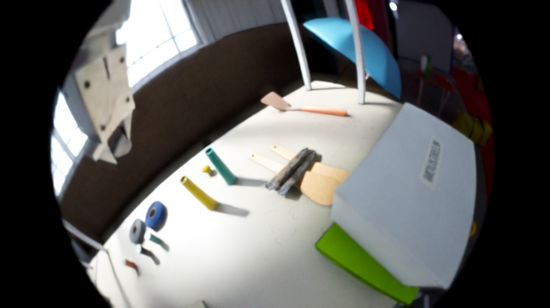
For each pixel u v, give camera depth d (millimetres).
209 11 702
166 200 440
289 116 580
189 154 1093
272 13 998
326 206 290
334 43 537
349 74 1961
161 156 934
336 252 144
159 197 464
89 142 63
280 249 252
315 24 614
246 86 1145
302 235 262
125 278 186
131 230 333
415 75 2173
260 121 616
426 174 93
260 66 1125
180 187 469
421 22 1629
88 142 62
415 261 51
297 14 1105
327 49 1247
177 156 1028
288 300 168
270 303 169
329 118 501
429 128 127
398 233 75
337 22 564
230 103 1133
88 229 431
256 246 268
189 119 978
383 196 104
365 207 105
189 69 803
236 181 413
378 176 119
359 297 131
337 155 377
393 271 85
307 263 217
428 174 92
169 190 476
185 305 162
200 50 776
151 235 281
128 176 768
